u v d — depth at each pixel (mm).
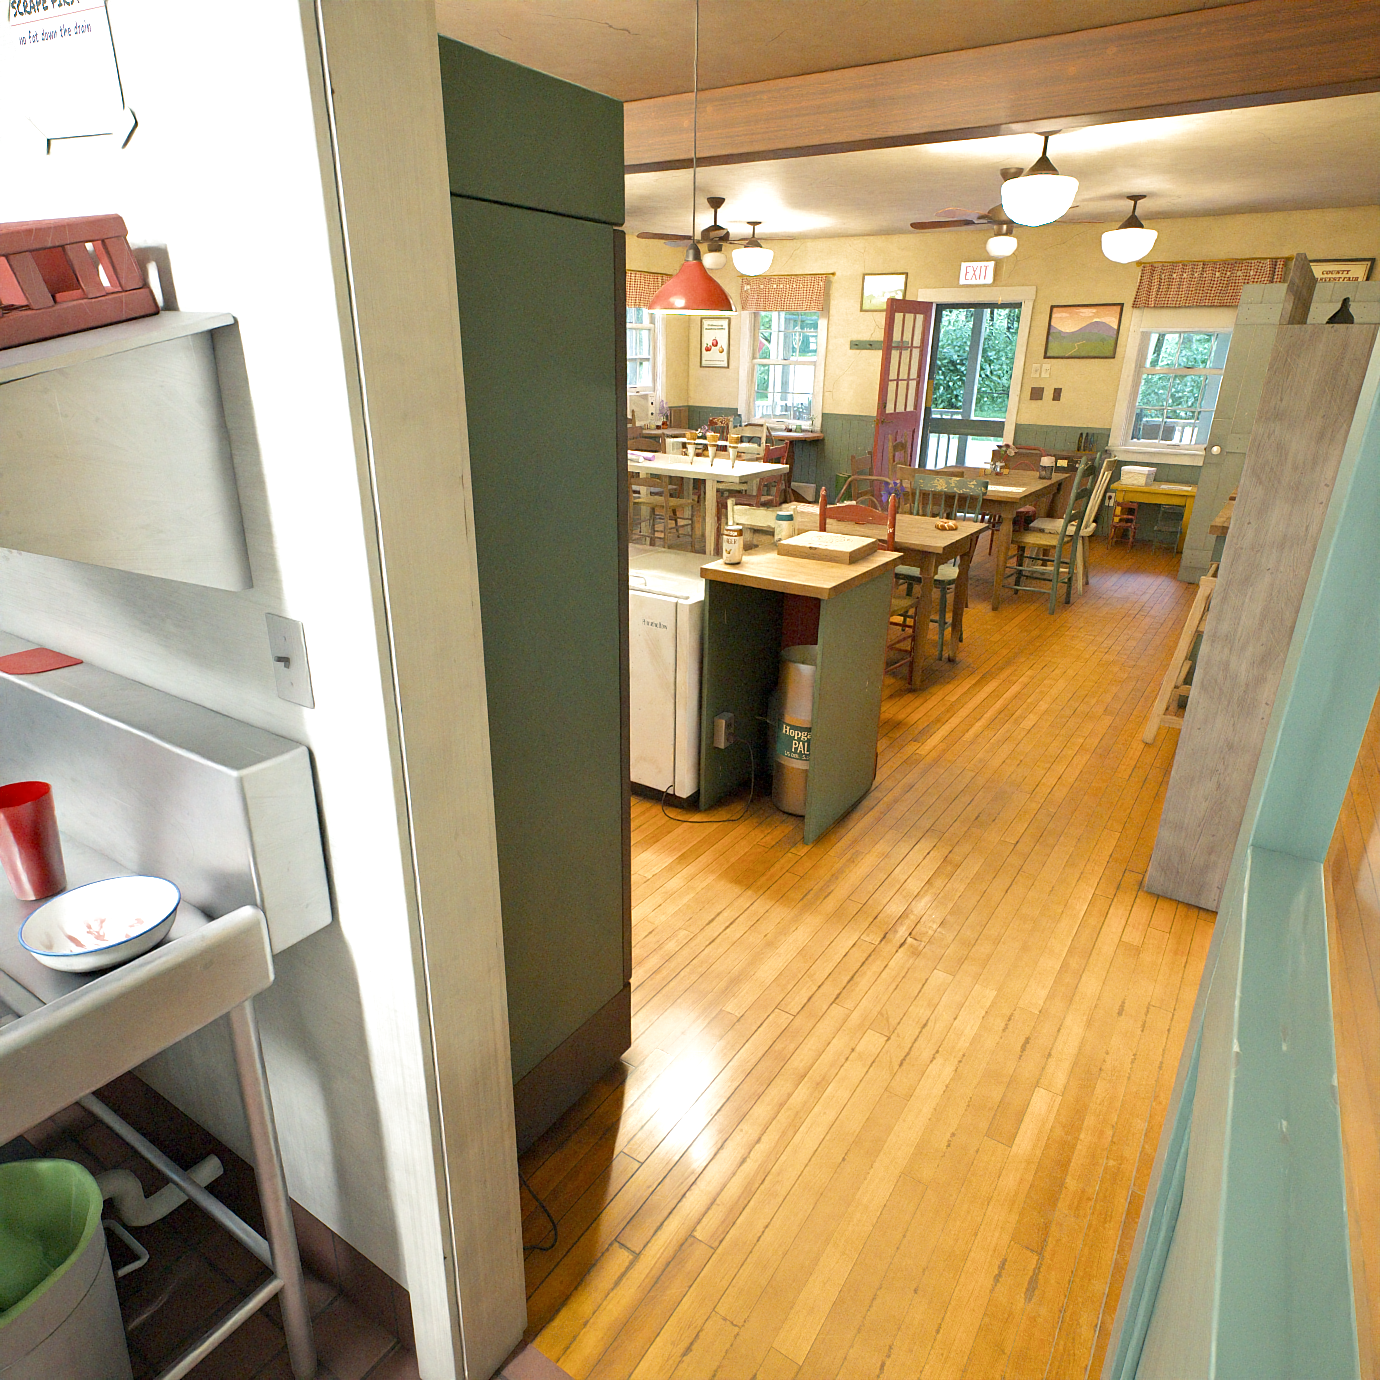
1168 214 7363
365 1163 1451
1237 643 2570
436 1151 1289
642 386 9891
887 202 6868
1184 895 2854
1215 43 2968
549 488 1529
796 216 7670
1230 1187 330
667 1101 2071
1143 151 5051
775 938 2643
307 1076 1476
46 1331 1158
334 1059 1406
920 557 4348
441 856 1160
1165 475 8137
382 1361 1546
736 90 3844
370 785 1098
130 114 994
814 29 3171
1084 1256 1744
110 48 982
